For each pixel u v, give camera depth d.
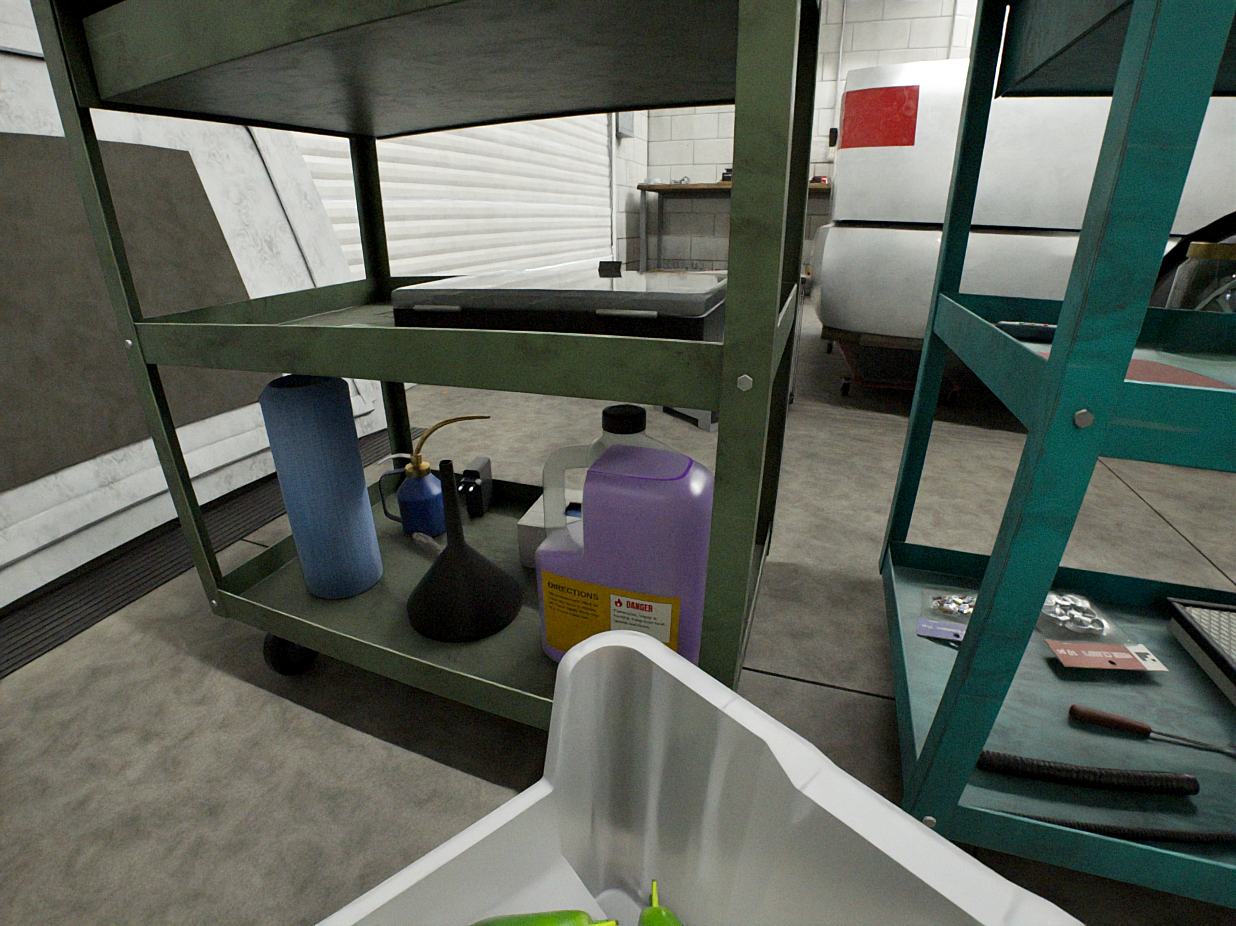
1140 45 0.226
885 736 0.678
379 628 0.698
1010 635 0.346
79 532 0.998
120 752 0.657
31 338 0.954
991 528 1.138
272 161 1.421
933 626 0.668
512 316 0.488
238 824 0.578
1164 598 0.673
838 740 0.677
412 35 0.395
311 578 0.745
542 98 0.630
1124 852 0.376
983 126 0.569
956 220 0.614
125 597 0.949
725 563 0.405
